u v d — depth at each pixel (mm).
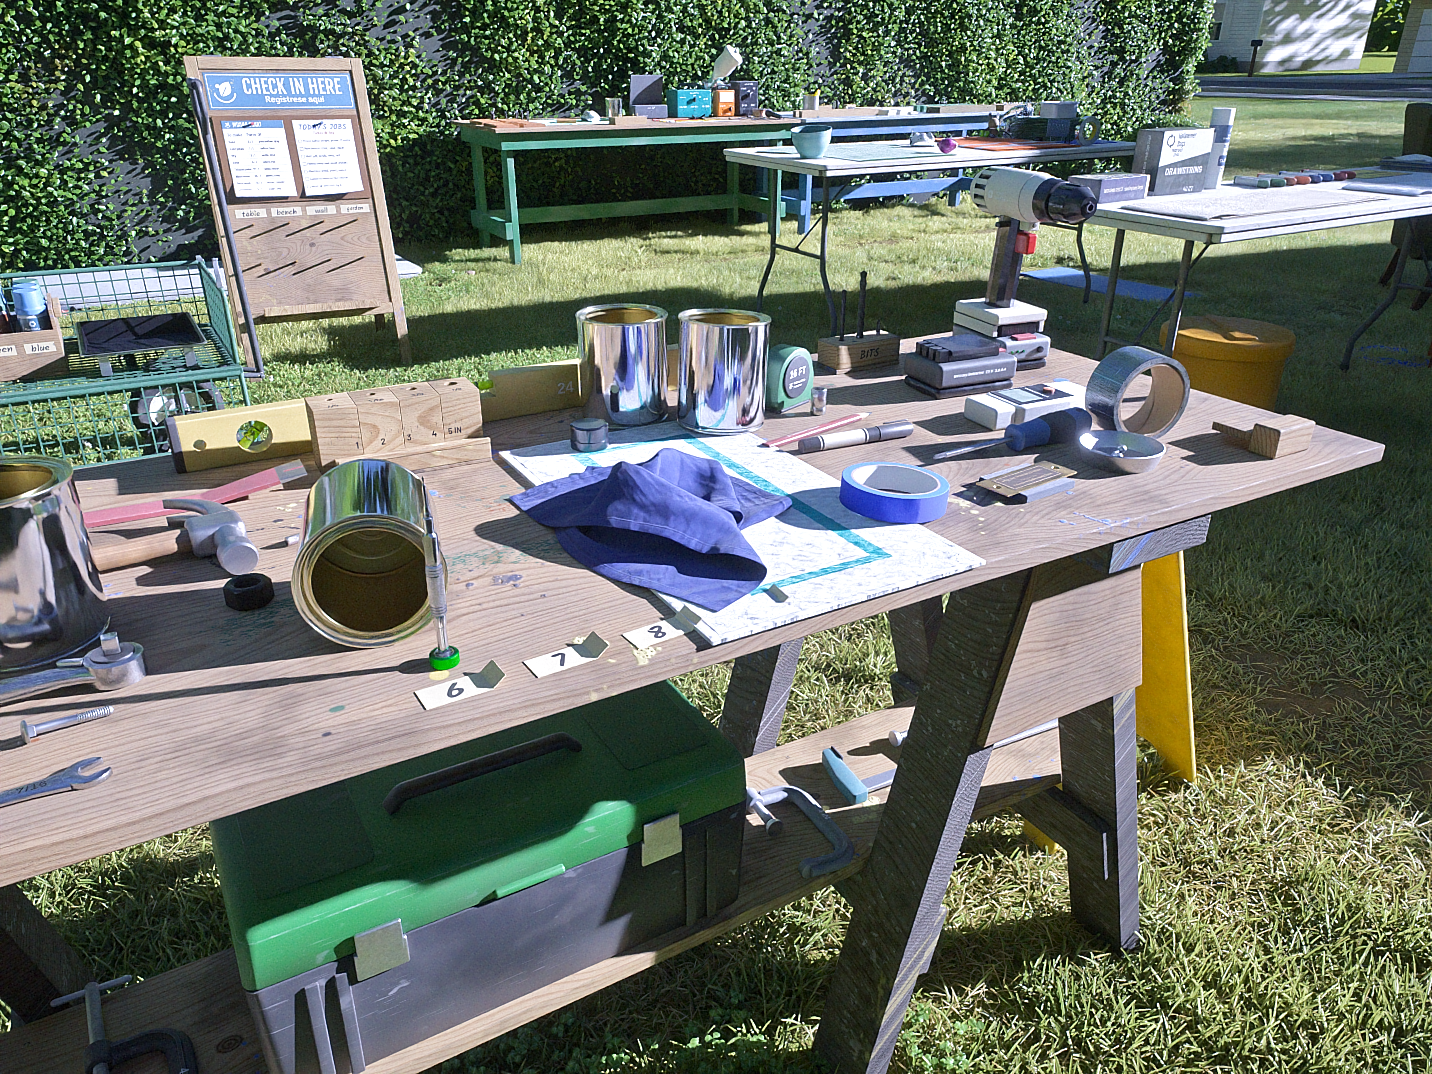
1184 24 8909
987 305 1409
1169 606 1639
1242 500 1033
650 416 1171
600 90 6625
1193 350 3009
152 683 702
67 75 5283
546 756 1096
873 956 1224
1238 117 17515
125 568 855
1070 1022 1370
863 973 1238
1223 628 2286
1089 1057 1314
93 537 908
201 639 754
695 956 1457
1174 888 1550
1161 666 1720
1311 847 1673
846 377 1361
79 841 571
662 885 1103
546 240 6645
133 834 585
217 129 3692
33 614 706
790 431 1168
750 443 1120
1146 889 1562
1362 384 3861
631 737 1123
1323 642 2230
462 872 961
